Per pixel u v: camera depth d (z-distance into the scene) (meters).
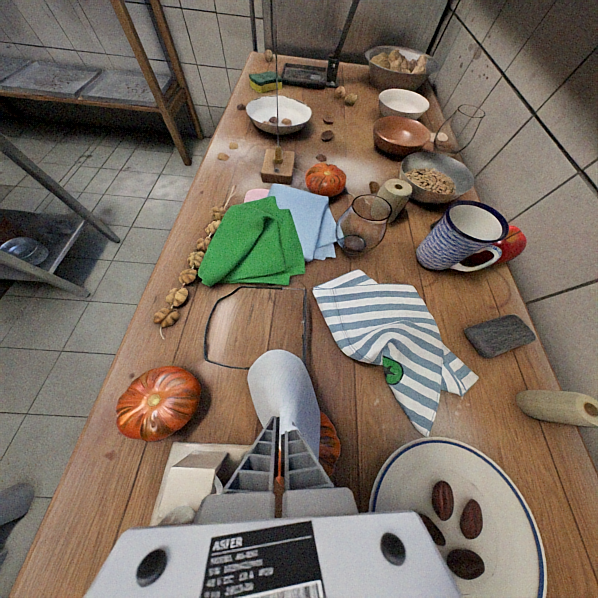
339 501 0.078
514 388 0.341
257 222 0.384
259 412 0.247
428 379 0.324
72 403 0.993
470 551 0.246
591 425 0.259
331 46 0.863
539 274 0.406
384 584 0.050
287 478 0.090
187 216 0.451
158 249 1.394
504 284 0.429
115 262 1.331
